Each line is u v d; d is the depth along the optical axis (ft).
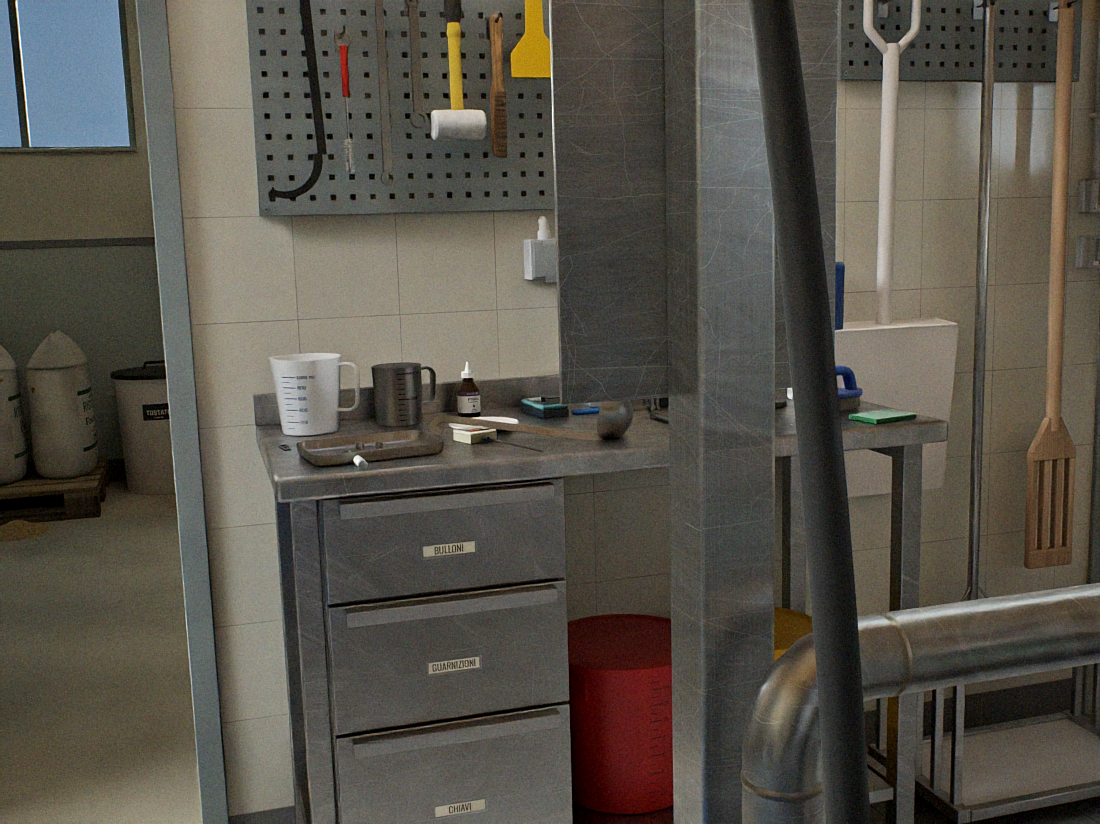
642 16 1.821
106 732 10.026
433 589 6.249
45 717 10.378
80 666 11.593
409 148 7.495
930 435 6.920
